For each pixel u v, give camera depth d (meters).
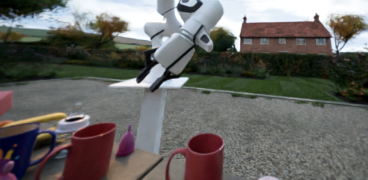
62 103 2.091
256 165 1.001
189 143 0.311
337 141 1.346
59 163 0.360
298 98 2.767
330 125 1.686
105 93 2.717
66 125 0.394
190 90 3.229
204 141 0.339
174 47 0.422
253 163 1.019
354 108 2.363
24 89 2.790
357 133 1.516
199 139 0.336
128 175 0.331
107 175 0.329
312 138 1.383
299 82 4.975
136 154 0.403
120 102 2.231
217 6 0.511
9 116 0.612
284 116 1.909
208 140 0.340
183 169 0.356
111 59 7.977
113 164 0.363
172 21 0.903
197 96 2.746
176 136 1.330
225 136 1.361
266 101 2.581
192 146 0.321
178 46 0.430
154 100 0.804
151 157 0.393
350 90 2.770
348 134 1.487
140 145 0.749
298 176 0.918
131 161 0.375
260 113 1.985
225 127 1.541
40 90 2.760
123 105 2.102
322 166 1.015
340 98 2.981
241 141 1.288
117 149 0.421
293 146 1.241
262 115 1.916
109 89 3.043
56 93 2.596
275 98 2.804
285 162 1.041
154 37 0.873
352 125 1.708
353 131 1.557
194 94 2.888
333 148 1.234
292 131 1.507
